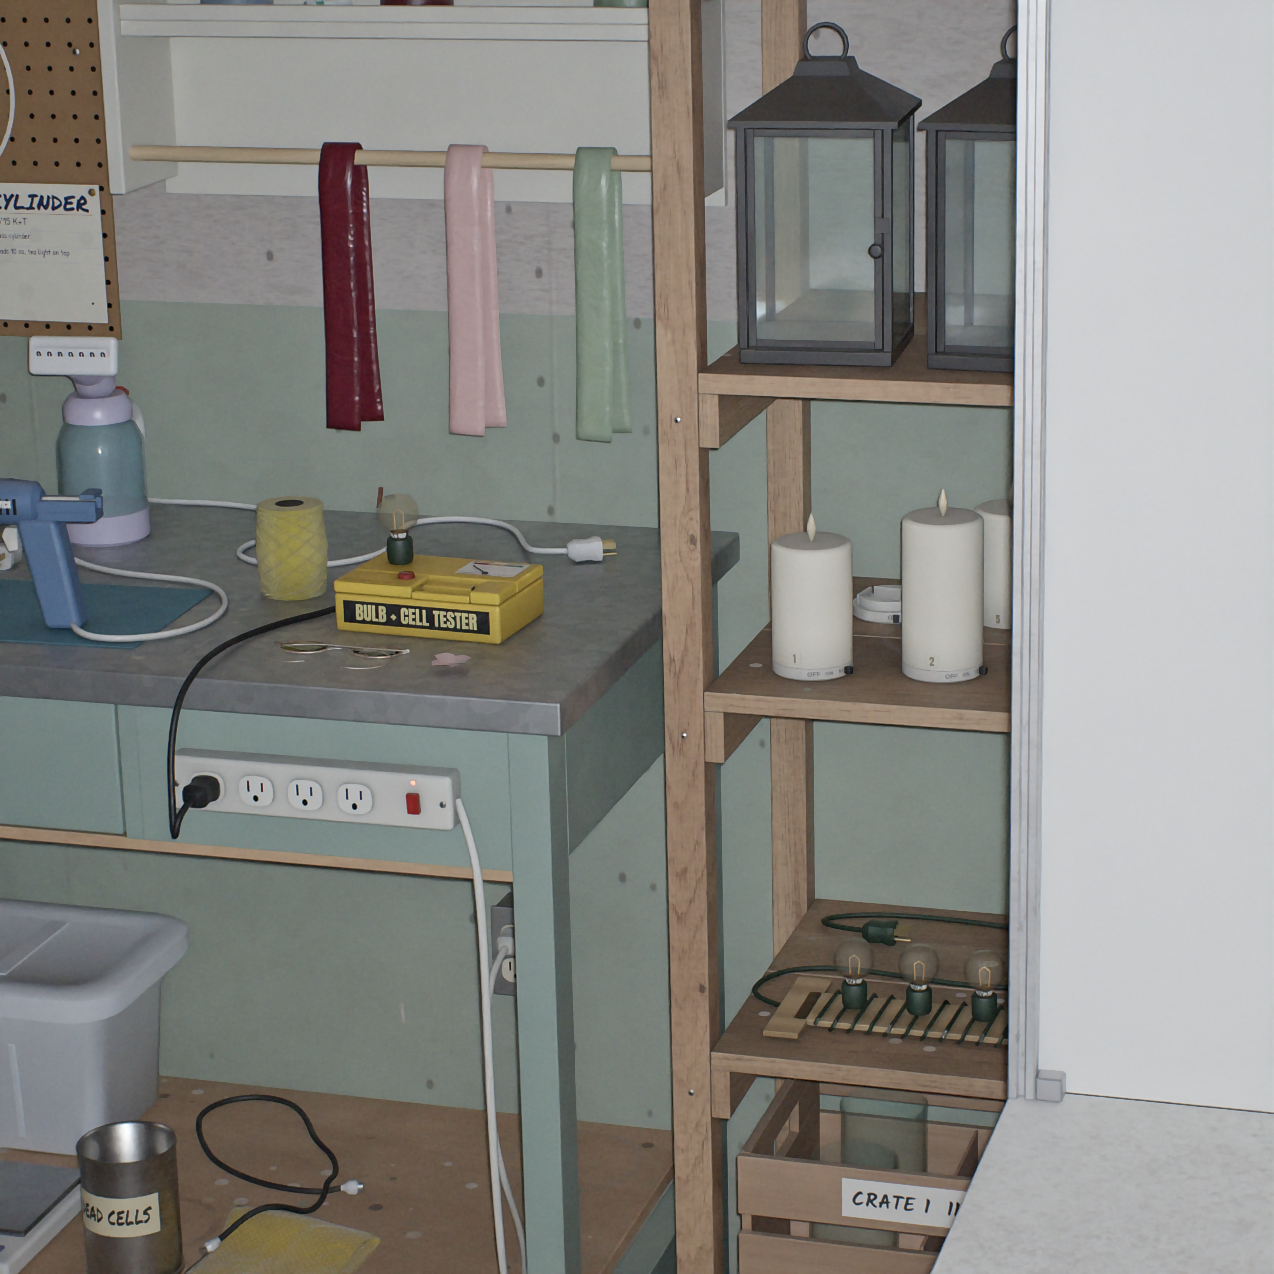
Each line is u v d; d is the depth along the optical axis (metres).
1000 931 3.416
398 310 3.490
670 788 3.072
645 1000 3.633
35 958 3.611
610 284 3.259
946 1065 3.095
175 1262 3.322
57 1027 3.535
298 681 2.962
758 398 3.090
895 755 3.466
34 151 3.535
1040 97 2.180
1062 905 2.357
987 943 3.385
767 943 3.571
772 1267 3.217
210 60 3.455
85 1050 3.547
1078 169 2.206
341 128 3.434
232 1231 3.372
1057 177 2.212
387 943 3.708
